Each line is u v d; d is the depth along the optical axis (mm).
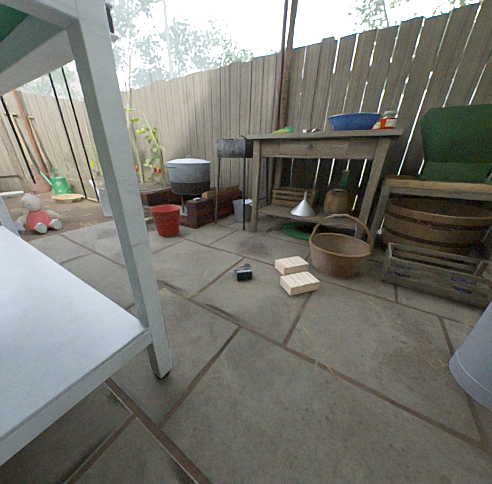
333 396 589
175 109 2547
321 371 656
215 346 737
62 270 766
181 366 667
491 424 531
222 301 960
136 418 536
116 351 460
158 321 548
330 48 1570
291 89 1802
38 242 1555
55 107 3360
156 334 553
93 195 2998
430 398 586
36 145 3279
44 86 8245
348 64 1546
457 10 1209
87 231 1775
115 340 485
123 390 598
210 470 450
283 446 488
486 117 980
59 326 522
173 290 1035
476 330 596
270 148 1473
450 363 670
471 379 586
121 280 1107
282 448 485
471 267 1073
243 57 5147
